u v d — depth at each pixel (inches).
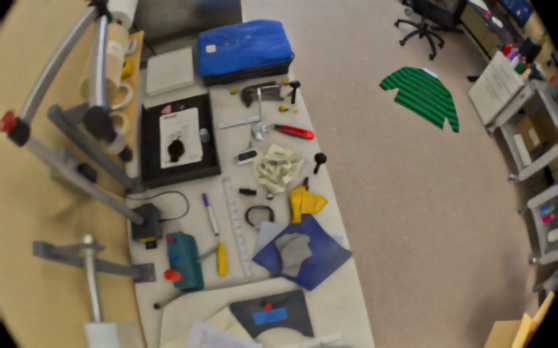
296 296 28.79
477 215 68.70
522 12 55.05
